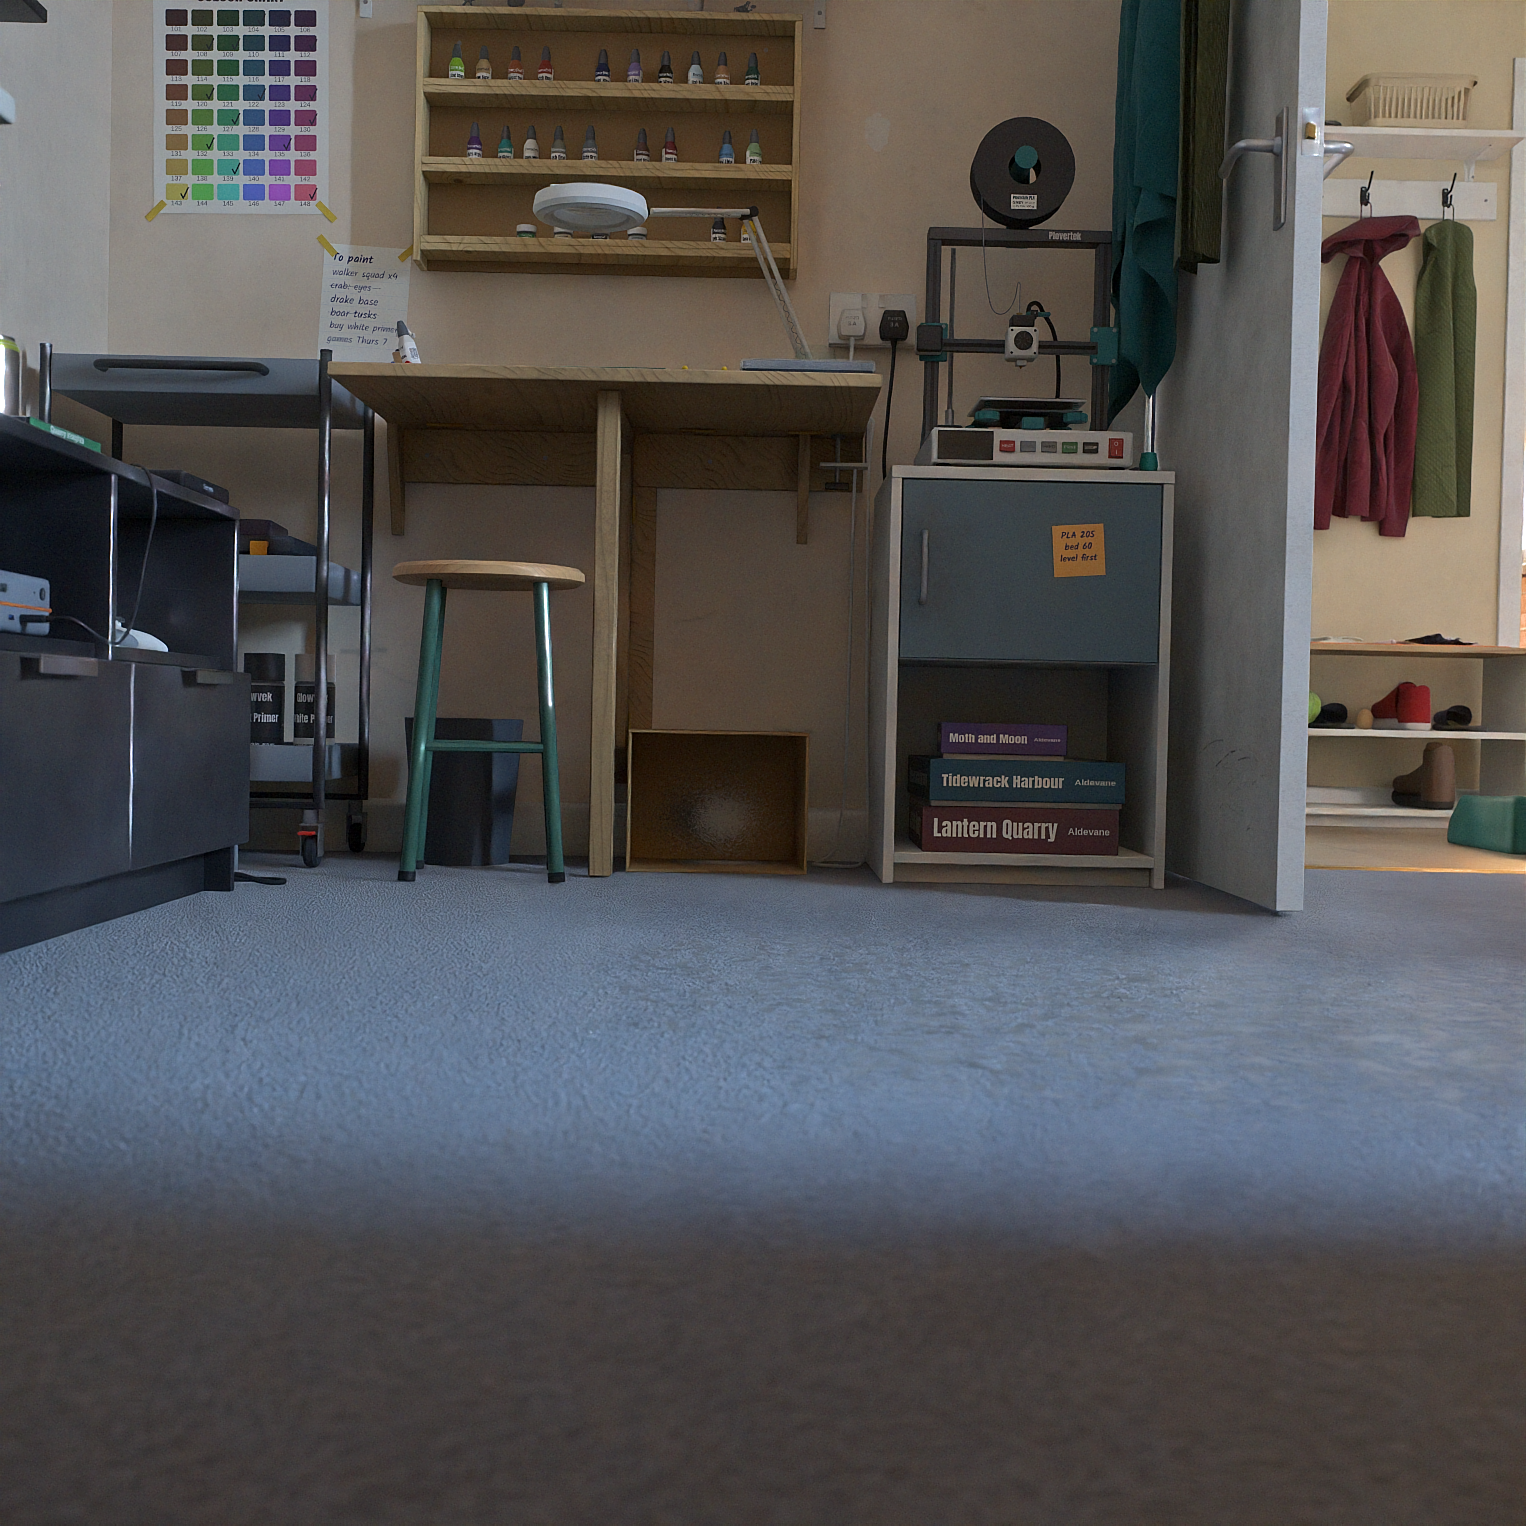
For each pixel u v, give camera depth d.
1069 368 3.121
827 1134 1.061
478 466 3.099
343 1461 0.585
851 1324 0.728
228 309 3.109
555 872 2.594
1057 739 2.762
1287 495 2.327
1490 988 1.729
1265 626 2.413
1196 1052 1.355
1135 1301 0.765
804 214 3.112
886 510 2.798
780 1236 0.850
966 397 3.120
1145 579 2.711
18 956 1.733
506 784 2.888
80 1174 0.935
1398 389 4.882
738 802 3.038
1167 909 2.414
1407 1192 0.956
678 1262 0.806
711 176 3.036
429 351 3.113
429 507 3.118
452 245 3.035
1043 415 2.762
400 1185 0.927
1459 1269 0.821
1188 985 1.701
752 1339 0.708
